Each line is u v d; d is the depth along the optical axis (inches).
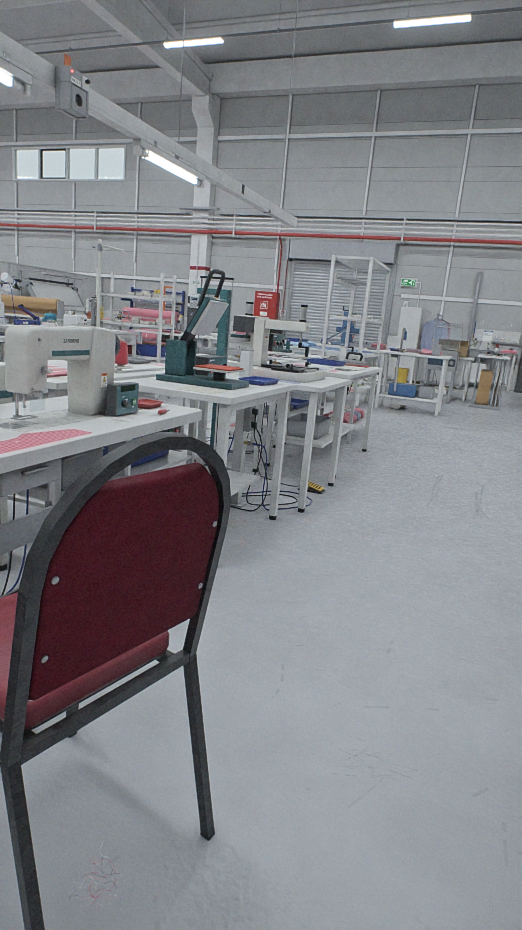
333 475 166.48
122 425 73.85
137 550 37.50
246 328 177.44
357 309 598.46
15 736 34.99
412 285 573.94
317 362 201.54
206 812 50.48
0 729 38.98
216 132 614.35
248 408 135.66
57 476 63.01
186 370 116.02
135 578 38.51
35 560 30.91
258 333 150.01
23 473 57.65
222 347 157.89
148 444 34.26
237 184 138.18
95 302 291.22
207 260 643.61
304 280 612.86
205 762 50.36
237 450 139.32
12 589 89.42
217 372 110.42
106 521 34.08
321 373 153.31
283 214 168.58
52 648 34.66
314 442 179.65
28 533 79.81
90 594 35.50
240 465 139.81
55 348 70.09
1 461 54.10
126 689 43.21
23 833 36.41
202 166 121.84
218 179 129.19
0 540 75.15
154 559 39.38
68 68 79.85
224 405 98.59
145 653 45.58
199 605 47.07
